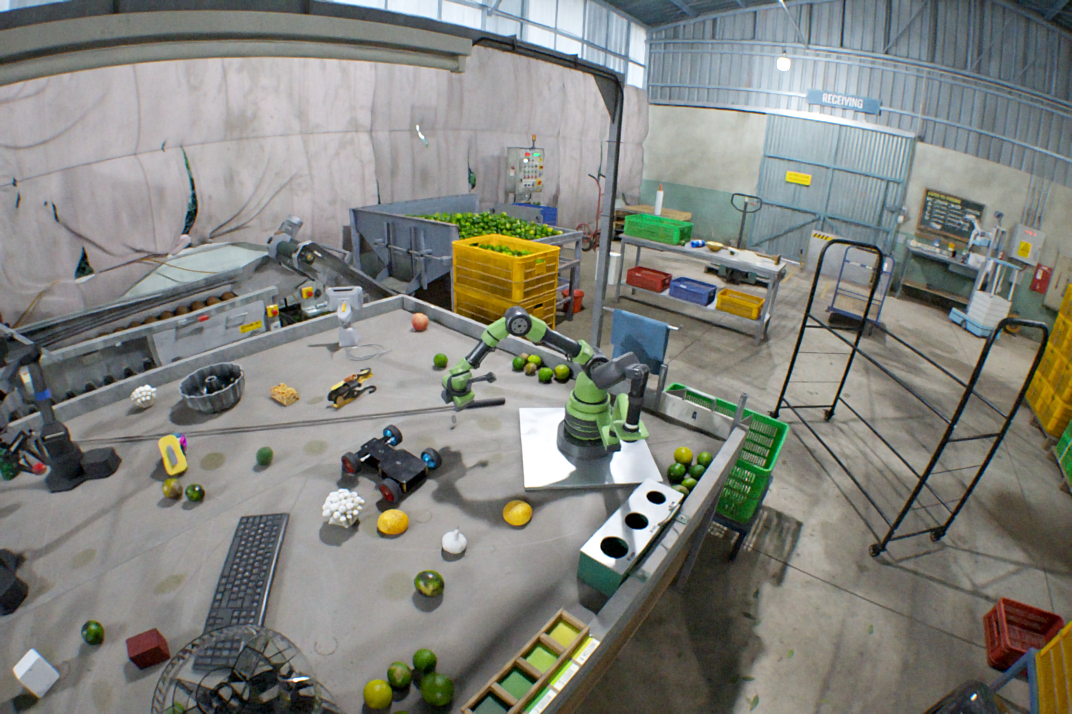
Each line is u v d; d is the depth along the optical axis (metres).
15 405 1.390
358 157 4.152
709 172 7.924
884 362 3.779
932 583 1.548
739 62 6.868
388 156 4.367
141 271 2.890
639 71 7.874
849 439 2.625
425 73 4.342
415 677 0.706
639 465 1.283
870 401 3.086
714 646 1.424
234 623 0.721
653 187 8.763
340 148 3.965
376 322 2.192
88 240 2.440
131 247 2.744
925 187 5.554
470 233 3.682
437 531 1.044
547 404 1.591
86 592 0.683
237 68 2.900
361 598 0.850
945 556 1.676
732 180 7.703
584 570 0.914
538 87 5.683
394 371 1.750
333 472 1.199
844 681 1.221
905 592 1.533
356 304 1.889
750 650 1.395
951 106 4.891
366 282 3.250
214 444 1.246
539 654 0.696
